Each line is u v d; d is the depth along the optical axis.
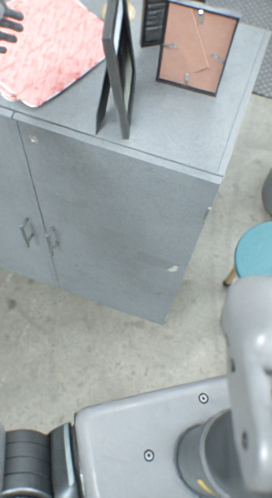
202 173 0.922
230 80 1.035
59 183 1.127
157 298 1.570
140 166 0.951
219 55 0.927
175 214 1.065
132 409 0.509
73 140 0.955
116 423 0.502
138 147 0.940
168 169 0.927
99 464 0.485
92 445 0.492
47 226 1.372
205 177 0.918
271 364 0.252
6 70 1.001
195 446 0.394
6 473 0.502
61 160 1.036
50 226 1.365
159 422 0.505
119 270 1.474
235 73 1.045
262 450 0.226
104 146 0.942
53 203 1.230
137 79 1.025
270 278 0.286
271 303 0.264
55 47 1.040
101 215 1.194
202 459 0.353
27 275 1.850
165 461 0.489
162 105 0.994
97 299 1.807
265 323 0.252
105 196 1.104
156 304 1.624
